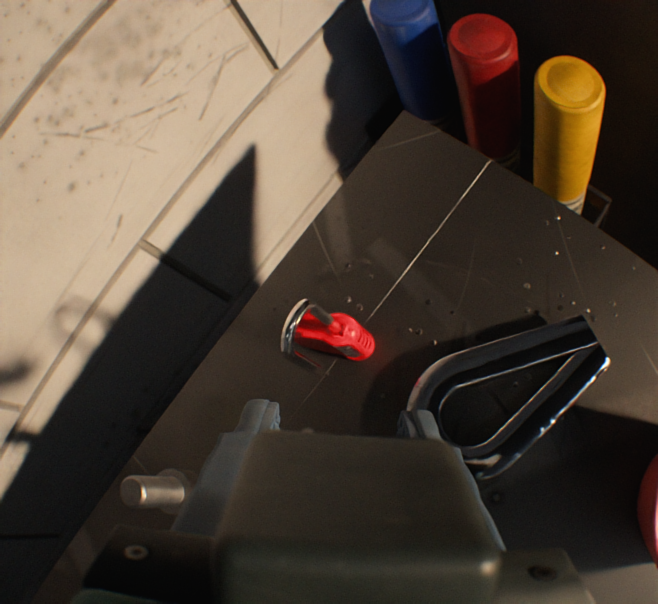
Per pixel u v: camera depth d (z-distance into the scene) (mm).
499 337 345
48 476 595
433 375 334
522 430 311
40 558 672
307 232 400
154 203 499
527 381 333
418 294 366
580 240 344
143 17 366
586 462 310
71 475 632
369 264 381
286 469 75
